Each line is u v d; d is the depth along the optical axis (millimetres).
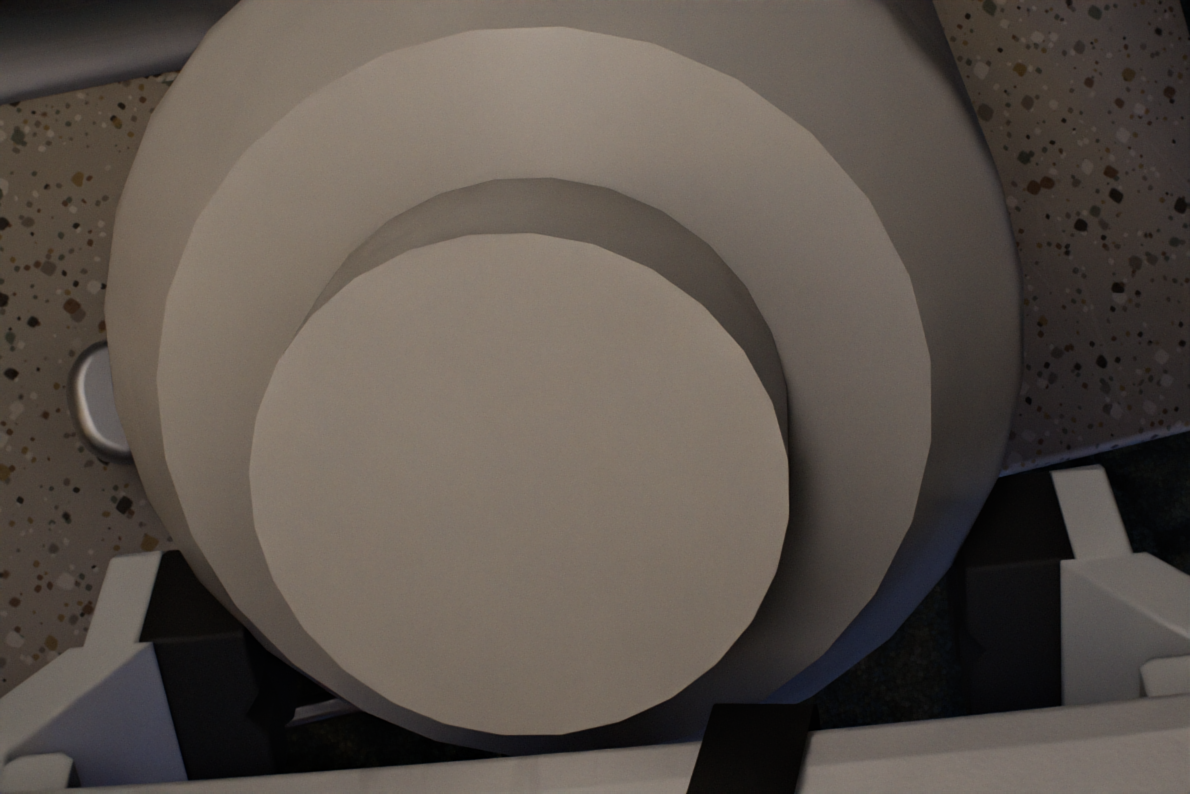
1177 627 194
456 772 176
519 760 177
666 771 173
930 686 1494
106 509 507
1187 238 568
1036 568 207
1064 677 211
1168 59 573
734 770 169
